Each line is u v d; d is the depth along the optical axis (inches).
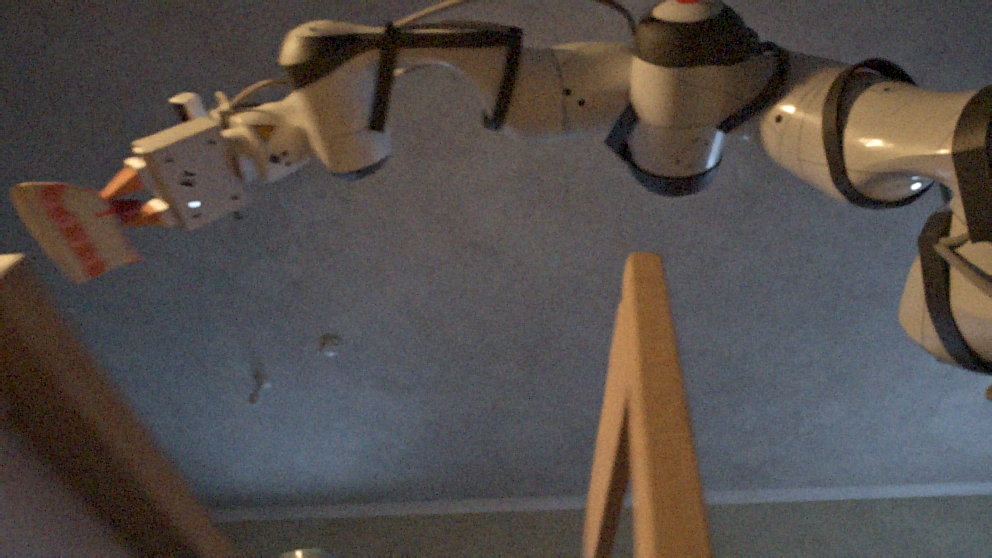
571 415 128.94
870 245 99.23
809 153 20.29
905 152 17.18
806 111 20.26
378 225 97.16
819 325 111.18
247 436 134.49
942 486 145.03
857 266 102.11
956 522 139.14
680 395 11.82
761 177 91.06
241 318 110.81
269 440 135.42
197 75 81.39
